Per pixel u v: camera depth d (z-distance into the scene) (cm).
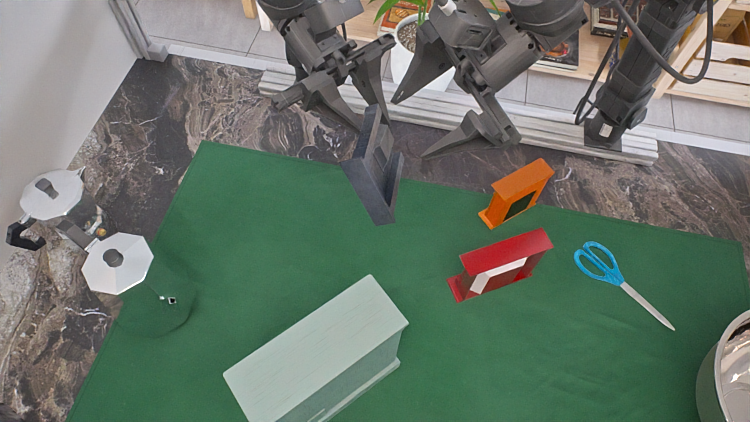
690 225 91.3
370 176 50.9
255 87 105.1
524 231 89.6
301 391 56.4
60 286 82.1
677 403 75.6
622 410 74.8
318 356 58.4
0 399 73.2
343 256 86.2
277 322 80.0
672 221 91.6
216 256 85.5
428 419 73.4
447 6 41.7
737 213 92.9
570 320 81.6
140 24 102.3
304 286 83.2
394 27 214.5
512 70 49.1
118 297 65.4
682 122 205.8
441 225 89.8
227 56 109.8
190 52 110.1
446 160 97.1
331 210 90.7
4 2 74.1
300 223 89.1
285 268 84.7
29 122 82.9
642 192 94.6
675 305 83.4
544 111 104.5
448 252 87.1
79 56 91.3
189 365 76.3
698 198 94.3
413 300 82.5
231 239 87.2
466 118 48.4
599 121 92.3
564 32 46.5
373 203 53.3
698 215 92.4
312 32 55.3
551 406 74.8
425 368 77.1
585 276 85.6
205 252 85.8
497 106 49.7
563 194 93.9
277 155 96.4
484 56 48.4
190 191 91.8
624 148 95.9
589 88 60.4
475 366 77.5
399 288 83.5
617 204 93.1
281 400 55.8
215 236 87.4
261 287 82.9
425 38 52.8
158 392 74.2
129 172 93.6
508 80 50.1
